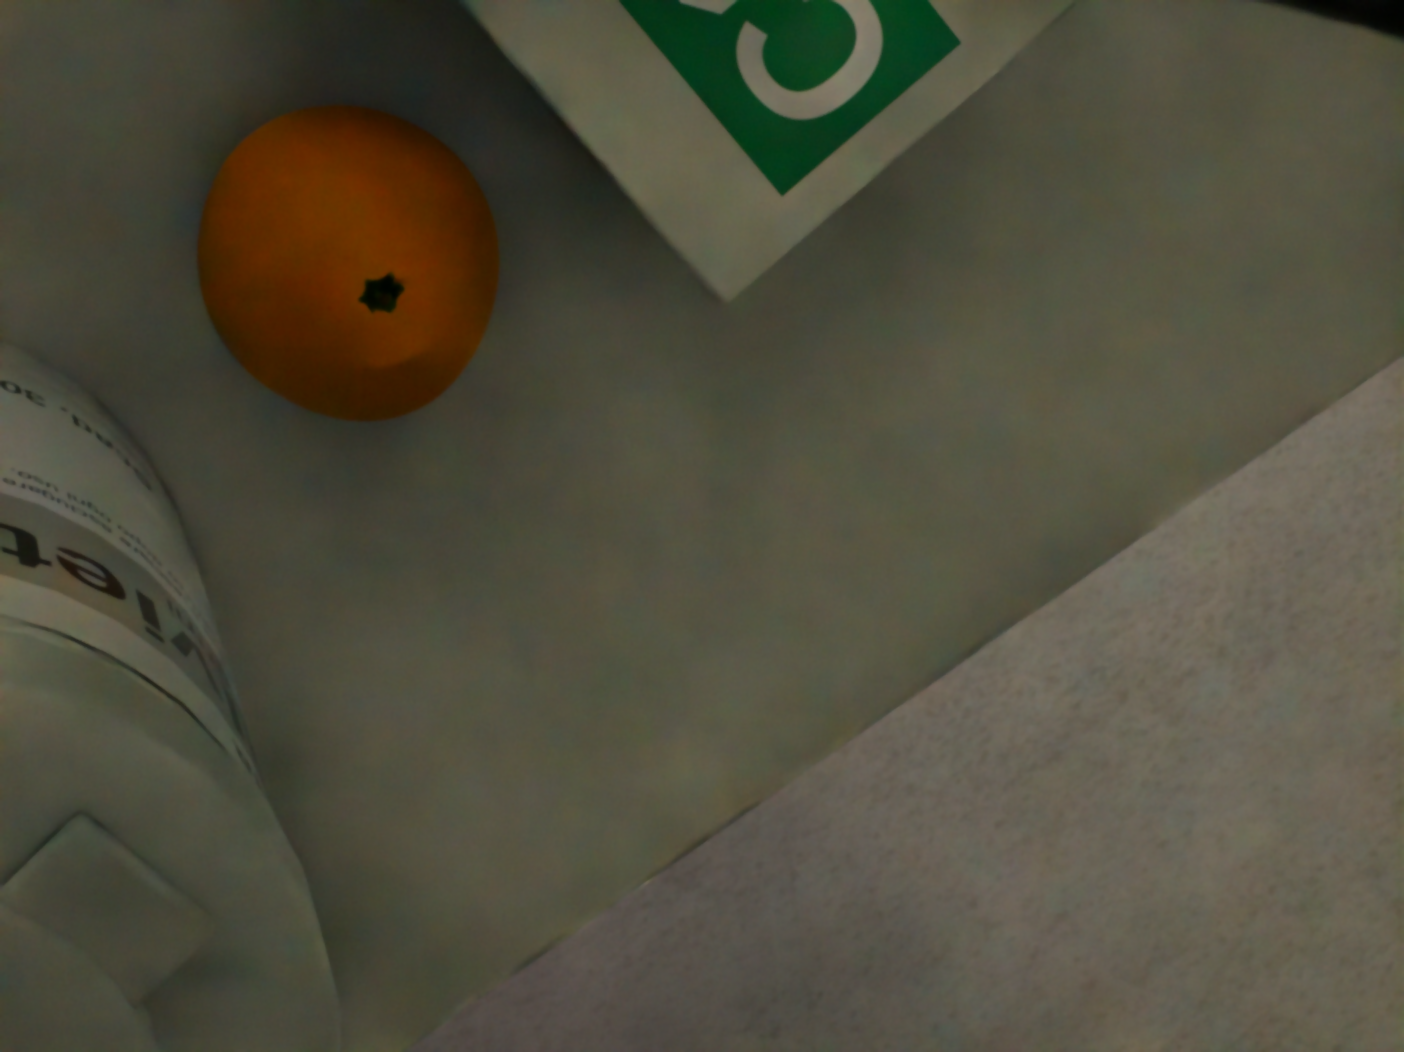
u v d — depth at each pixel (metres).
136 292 0.602
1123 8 0.623
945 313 0.636
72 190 0.593
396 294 0.560
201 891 0.455
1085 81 0.626
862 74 0.569
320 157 0.561
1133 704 1.340
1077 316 0.642
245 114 0.595
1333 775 1.234
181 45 0.589
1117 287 0.641
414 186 0.563
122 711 0.452
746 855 1.410
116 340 0.604
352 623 0.631
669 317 0.624
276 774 0.638
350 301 0.558
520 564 0.634
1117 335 0.645
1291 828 1.224
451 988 0.661
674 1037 1.336
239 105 0.594
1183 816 1.265
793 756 0.660
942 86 0.573
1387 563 1.319
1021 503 0.652
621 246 0.618
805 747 0.660
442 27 0.597
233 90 0.593
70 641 0.473
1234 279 0.646
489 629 0.637
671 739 0.653
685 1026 1.338
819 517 0.644
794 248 0.625
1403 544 1.323
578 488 0.632
